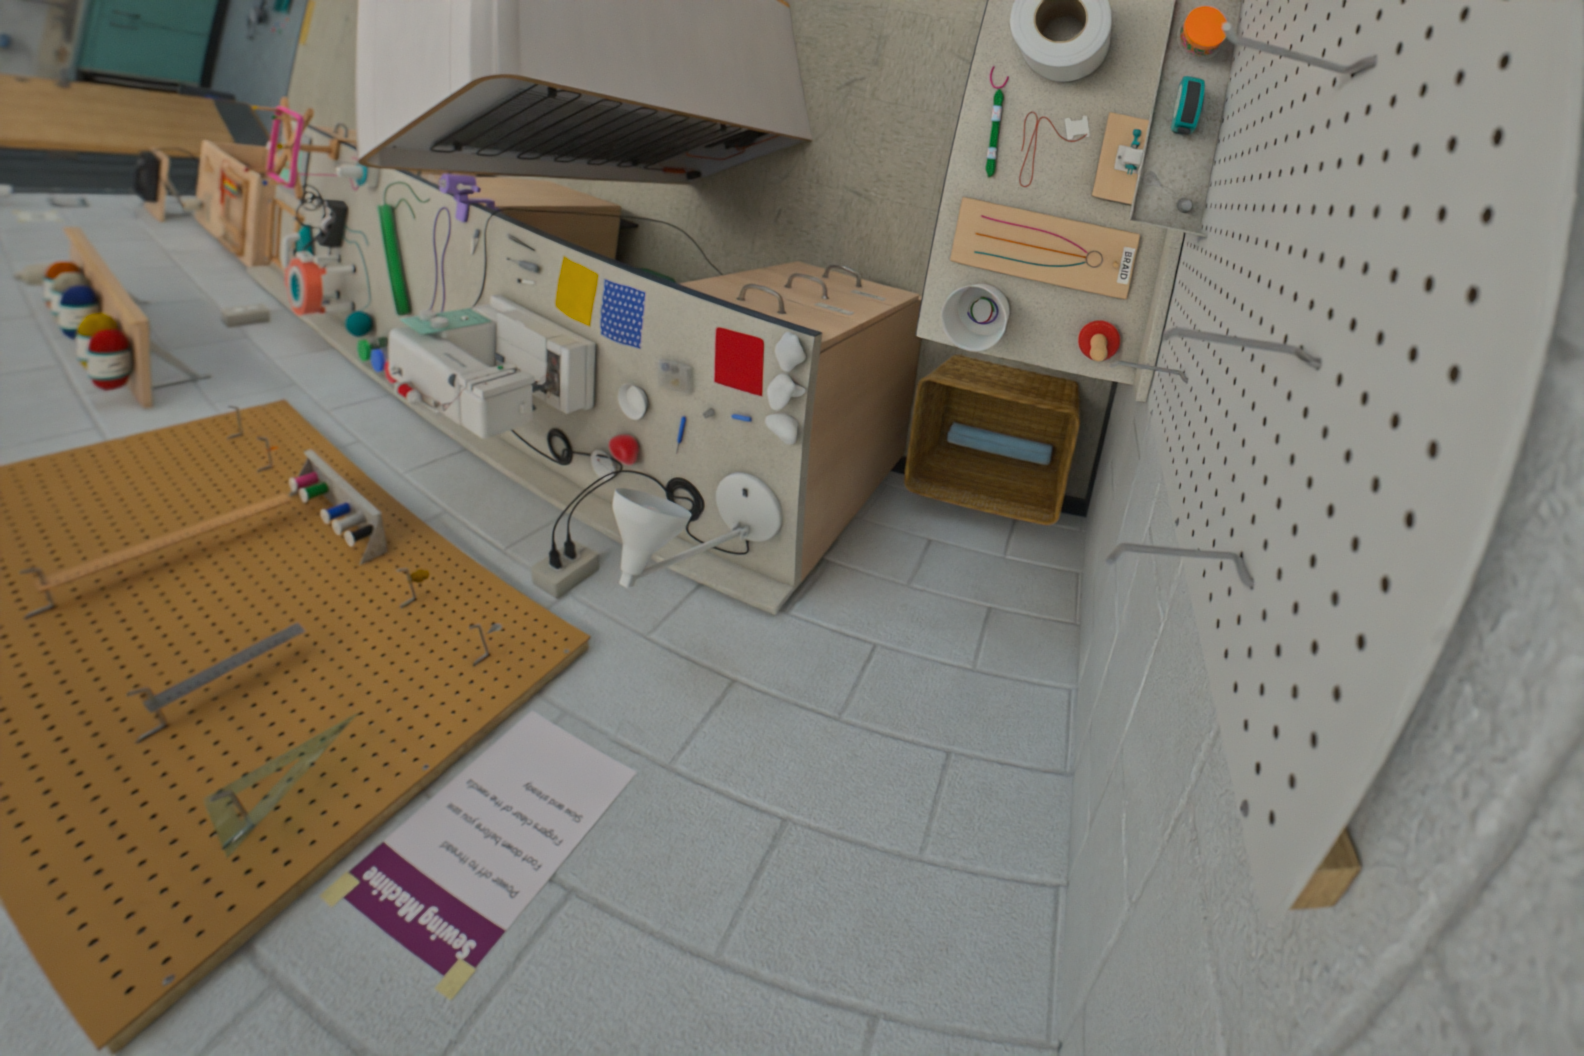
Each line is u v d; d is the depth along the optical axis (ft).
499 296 2.956
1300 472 0.766
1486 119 0.518
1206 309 1.695
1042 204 2.980
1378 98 0.799
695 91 3.636
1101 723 1.907
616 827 1.122
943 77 5.520
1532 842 0.239
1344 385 0.712
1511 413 0.390
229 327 2.114
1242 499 0.975
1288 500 0.775
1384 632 0.443
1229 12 2.126
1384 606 0.461
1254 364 1.120
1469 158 0.539
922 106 5.508
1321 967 0.331
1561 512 0.383
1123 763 1.436
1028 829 1.747
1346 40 0.969
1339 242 0.846
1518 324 0.412
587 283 3.016
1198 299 1.849
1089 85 3.006
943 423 5.360
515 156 3.151
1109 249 2.932
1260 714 0.602
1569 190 0.392
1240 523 0.938
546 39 2.260
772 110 4.769
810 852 1.362
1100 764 1.689
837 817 1.570
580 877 0.883
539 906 0.728
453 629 1.466
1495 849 0.270
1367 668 0.442
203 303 2.097
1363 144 0.827
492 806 0.936
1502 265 0.452
